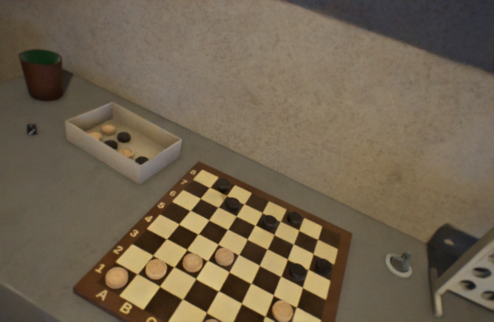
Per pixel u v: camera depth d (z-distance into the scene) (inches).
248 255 21.46
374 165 26.11
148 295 17.89
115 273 18.02
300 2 22.63
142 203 23.47
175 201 23.58
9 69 39.12
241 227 23.16
